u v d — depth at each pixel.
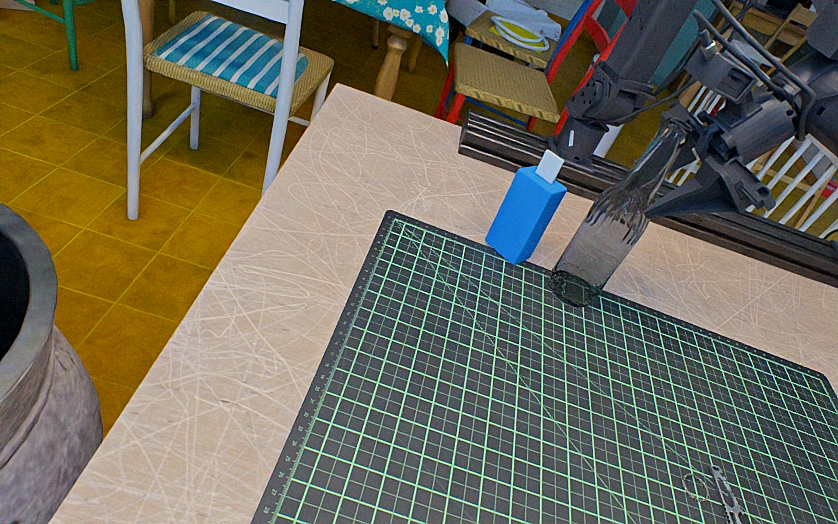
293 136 2.078
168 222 1.541
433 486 0.405
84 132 1.712
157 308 1.320
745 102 0.478
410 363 0.485
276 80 1.382
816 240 0.906
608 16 4.225
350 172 0.682
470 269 0.611
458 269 0.604
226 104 2.095
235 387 0.416
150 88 1.810
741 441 0.546
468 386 0.486
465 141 0.802
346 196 0.642
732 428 0.555
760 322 0.731
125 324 1.260
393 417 0.438
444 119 2.057
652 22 0.658
